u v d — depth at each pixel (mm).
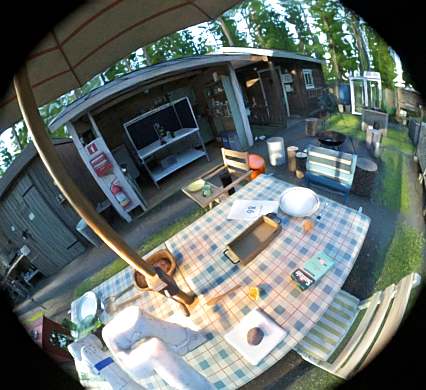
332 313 451
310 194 827
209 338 422
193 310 539
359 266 862
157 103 3861
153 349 231
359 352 152
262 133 4235
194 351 383
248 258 633
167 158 3506
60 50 321
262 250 681
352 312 396
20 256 1458
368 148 2008
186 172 3588
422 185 818
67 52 385
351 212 619
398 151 1557
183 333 428
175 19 571
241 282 590
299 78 3662
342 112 4223
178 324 481
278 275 556
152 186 3620
